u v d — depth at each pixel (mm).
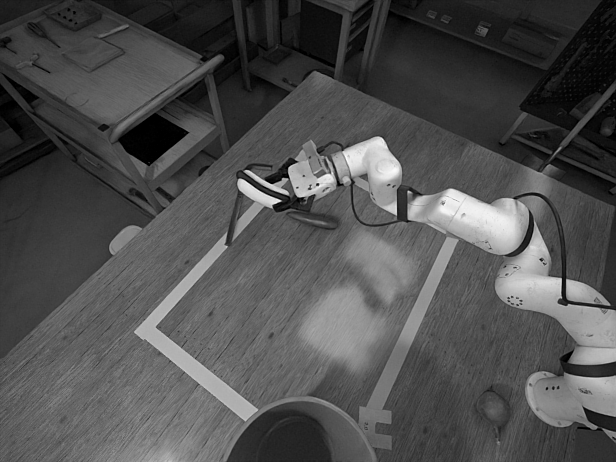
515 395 802
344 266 955
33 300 1638
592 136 1991
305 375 801
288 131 1226
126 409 745
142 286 893
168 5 3081
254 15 2648
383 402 779
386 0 1916
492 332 879
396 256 981
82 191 1985
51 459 692
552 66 1856
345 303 899
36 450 698
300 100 1319
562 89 2028
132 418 737
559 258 1007
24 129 2027
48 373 774
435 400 787
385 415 764
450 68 2832
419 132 1260
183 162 1450
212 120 1573
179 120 1562
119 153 1133
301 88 1357
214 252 956
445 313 899
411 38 3041
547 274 612
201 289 897
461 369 827
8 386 756
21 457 691
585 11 3486
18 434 711
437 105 2570
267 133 1215
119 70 1237
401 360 830
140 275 909
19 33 1323
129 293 881
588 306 518
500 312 909
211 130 1539
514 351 856
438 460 726
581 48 1727
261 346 830
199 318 857
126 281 898
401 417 765
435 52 2945
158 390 768
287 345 834
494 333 878
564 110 2092
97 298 870
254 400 767
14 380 763
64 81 1189
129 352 806
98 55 1258
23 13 2919
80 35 1337
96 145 1455
